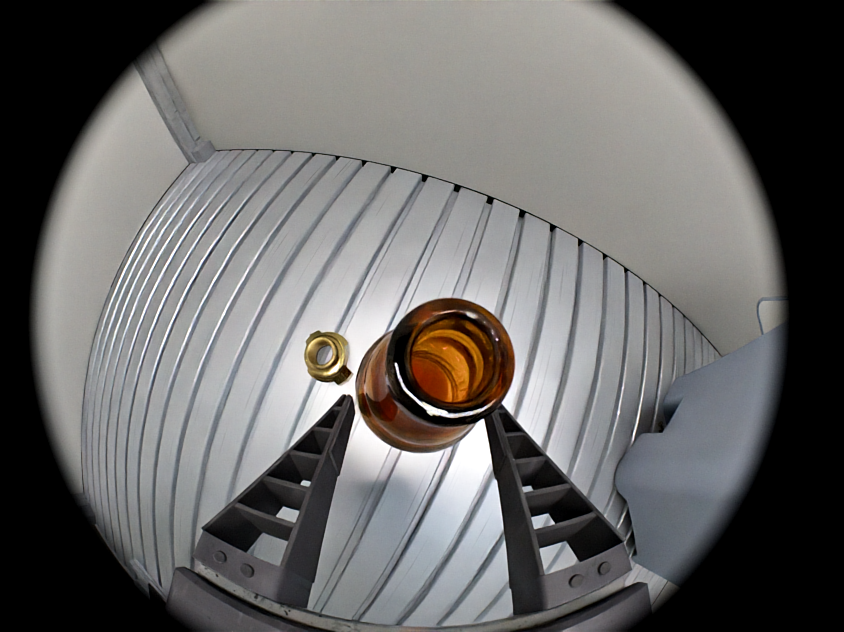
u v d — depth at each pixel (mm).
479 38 111
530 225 283
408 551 175
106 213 179
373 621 135
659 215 173
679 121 67
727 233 101
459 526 184
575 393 223
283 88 205
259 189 297
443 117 213
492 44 113
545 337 241
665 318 254
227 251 264
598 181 195
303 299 247
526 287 257
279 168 310
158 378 211
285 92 212
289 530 54
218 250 265
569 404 220
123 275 256
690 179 105
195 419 202
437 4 83
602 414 216
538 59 109
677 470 101
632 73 65
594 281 264
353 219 279
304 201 287
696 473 75
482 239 273
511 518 65
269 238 271
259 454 198
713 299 183
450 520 186
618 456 199
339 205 284
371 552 173
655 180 143
